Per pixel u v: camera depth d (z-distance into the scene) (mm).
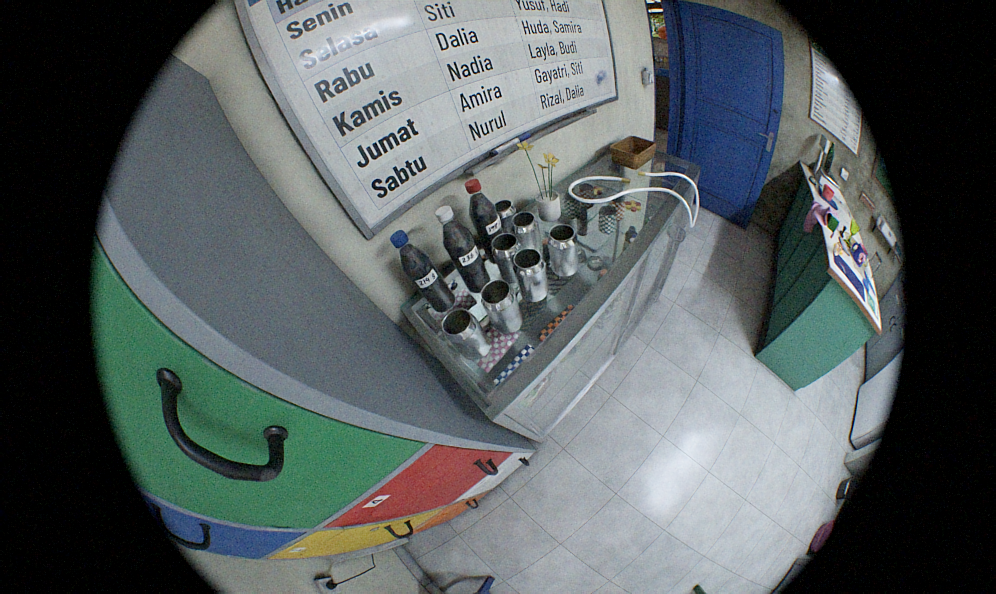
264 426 105
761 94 637
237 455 89
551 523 927
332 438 156
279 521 143
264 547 130
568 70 548
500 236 552
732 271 1421
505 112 529
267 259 170
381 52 277
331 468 171
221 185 121
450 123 465
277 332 127
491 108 500
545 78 526
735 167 1303
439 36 314
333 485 185
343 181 390
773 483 517
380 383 245
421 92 381
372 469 219
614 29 526
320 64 223
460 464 410
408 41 289
